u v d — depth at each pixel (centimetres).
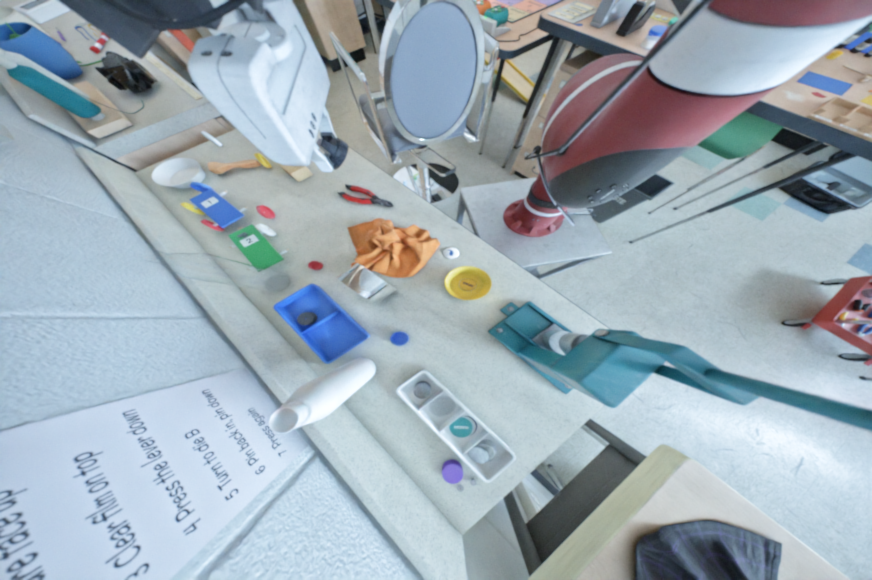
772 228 122.0
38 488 12.7
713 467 87.4
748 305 108.2
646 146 17.1
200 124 56.0
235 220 43.7
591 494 35.3
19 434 13.7
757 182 132.4
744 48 11.1
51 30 65.9
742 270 114.3
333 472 26.8
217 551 15.5
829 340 102.1
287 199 48.1
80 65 59.1
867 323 84.3
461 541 28.1
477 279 40.7
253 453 22.0
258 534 17.6
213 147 53.8
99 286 25.4
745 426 91.7
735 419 92.6
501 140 148.2
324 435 26.9
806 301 108.3
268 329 36.9
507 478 31.1
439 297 40.0
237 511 17.7
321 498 23.1
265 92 13.5
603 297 111.1
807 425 91.4
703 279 113.1
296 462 24.4
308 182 49.5
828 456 87.8
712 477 28.3
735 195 129.7
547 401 34.1
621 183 21.5
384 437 33.0
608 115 18.0
